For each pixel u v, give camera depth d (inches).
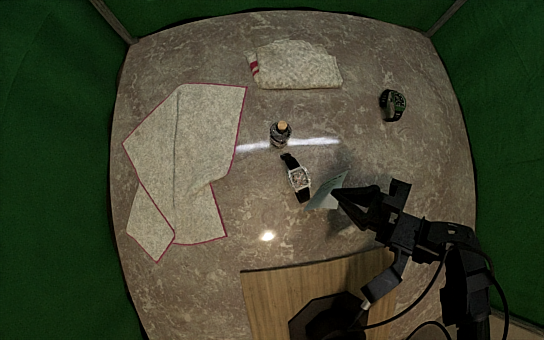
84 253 10.06
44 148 7.06
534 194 5.87
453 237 5.56
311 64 15.27
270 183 15.35
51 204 7.68
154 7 13.54
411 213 15.29
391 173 15.66
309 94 16.27
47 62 5.70
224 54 16.61
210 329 13.66
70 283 7.14
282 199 15.23
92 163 12.90
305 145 15.74
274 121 15.91
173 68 16.38
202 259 14.52
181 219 14.75
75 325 5.55
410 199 15.44
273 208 15.14
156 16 14.94
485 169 14.29
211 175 14.34
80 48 9.31
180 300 13.95
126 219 14.65
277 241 14.85
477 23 8.51
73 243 9.15
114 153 15.31
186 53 16.60
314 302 13.46
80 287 8.03
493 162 12.75
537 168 5.52
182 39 16.84
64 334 3.94
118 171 15.13
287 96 16.19
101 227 13.29
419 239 6.71
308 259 14.73
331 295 13.79
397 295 14.31
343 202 10.00
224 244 14.73
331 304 13.45
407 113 16.41
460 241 5.24
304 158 15.62
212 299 14.10
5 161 3.30
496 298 7.96
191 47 16.70
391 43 17.51
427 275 14.54
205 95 15.97
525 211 7.03
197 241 14.59
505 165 10.72
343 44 17.11
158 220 14.60
